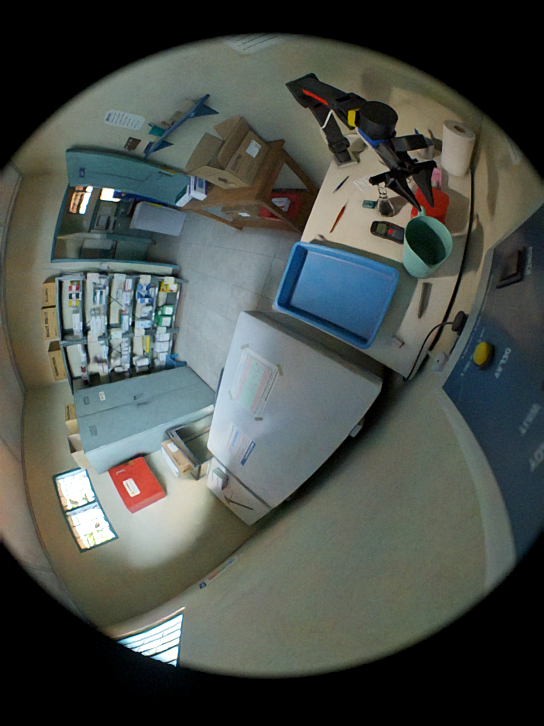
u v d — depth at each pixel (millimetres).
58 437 1067
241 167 624
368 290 542
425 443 240
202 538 1056
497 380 53
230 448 1038
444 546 50
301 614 72
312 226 606
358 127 121
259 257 1705
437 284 399
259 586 229
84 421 1152
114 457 1223
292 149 652
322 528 354
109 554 477
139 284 2133
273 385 766
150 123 290
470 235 281
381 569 88
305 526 474
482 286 96
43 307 1009
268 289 1709
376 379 576
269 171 679
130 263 1939
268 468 875
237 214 1424
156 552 745
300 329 838
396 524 148
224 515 1358
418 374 506
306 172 892
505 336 53
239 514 1254
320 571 171
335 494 515
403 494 195
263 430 844
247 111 340
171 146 637
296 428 732
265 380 786
